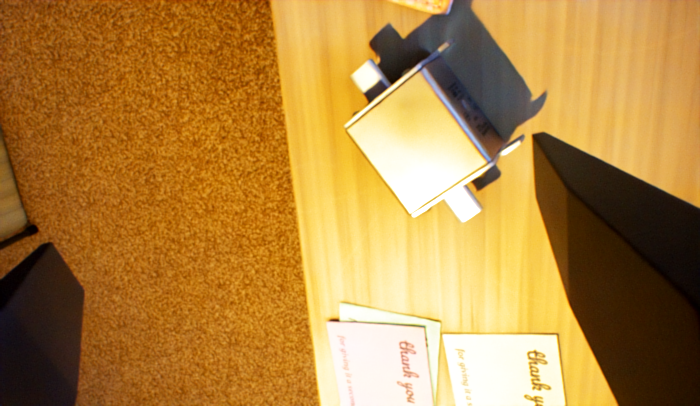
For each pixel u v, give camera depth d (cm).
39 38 134.0
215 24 116.3
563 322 31.8
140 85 128.1
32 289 8.9
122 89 130.3
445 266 33.2
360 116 28.9
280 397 144.9
